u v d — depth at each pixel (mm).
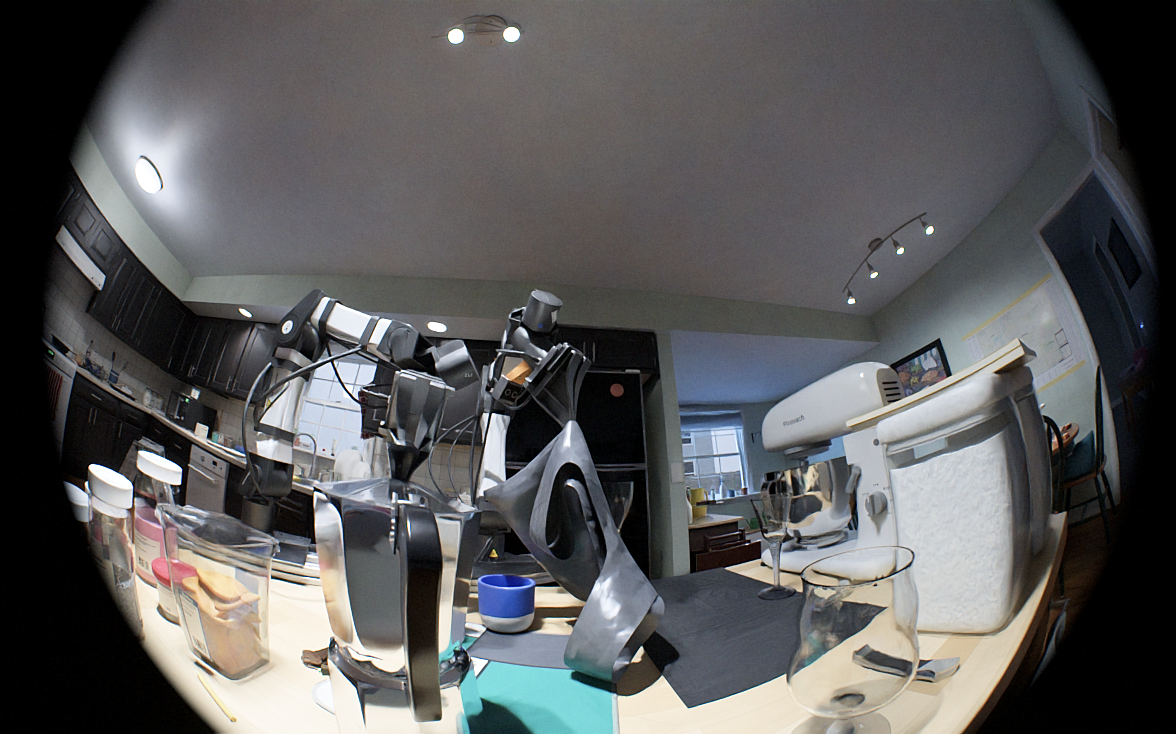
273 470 298
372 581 104
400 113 997
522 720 117
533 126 1152
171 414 1023
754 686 141
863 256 1819
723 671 178
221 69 415
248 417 1682
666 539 1587
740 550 1442
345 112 915
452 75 903
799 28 699
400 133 1081
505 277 2063
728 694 139
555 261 1940
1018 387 149
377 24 635
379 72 811
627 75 967
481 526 537
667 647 249
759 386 3401
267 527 257
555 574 378
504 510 392
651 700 150
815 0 579
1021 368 159
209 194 940
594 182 1429
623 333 2060
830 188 1359
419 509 100
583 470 358
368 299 1850
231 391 1498
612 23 784
